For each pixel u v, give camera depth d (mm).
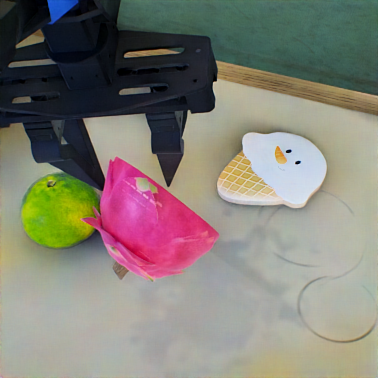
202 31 1560
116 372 844
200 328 873
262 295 895
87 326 870
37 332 864
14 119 729
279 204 957
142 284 897
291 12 1492
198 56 704
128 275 902
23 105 711
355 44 1501
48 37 672
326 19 1484
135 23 1584
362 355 864
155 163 981
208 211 949
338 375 851
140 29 1590
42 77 742
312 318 883
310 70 1556
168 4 1542
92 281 897
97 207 890
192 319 878
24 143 990
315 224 945
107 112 695
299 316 884
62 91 711
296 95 1465
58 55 681
